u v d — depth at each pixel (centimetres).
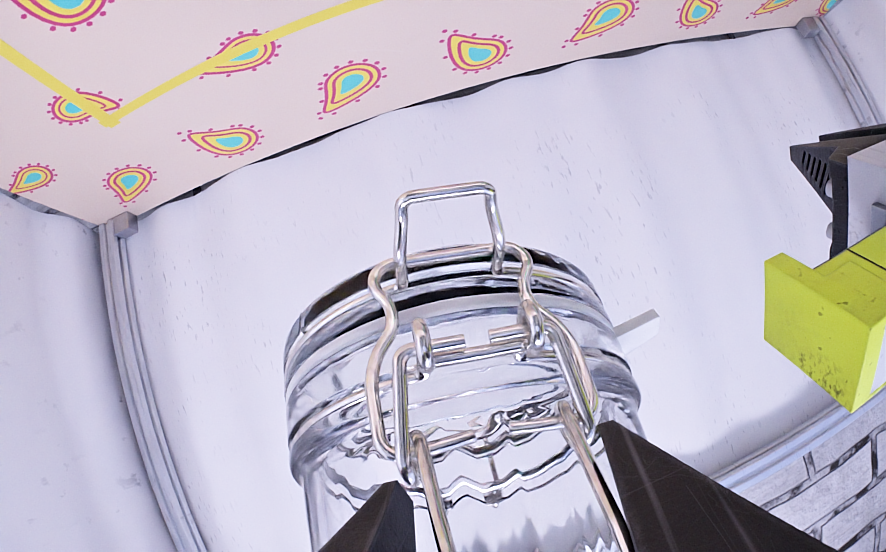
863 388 6.5
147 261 57.8
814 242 54.6
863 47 51.0
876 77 50.8
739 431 50.8
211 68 37.5
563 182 56.8
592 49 56.3
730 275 54.0
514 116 57.9
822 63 58.8
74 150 37.7
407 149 57.1
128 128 39.5
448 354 8.1
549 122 58.3
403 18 41.1
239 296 55.6
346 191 57.1
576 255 55.1
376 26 41.0
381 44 44.0
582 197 56.8
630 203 55.1
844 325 6.7
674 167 57.1
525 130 57.5
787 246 54.7
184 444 53.1
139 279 57.3
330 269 56.1
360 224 56.1
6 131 28.8
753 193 55.8
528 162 56.9
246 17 33.3
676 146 57.5
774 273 8.6
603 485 6.4
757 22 56.1
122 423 49.2
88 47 27.0
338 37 40.7
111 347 52.8
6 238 36.0
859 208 9.8
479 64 53.3
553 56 55.8
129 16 26.7
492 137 58.5
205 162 52.7
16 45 21.6
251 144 53.3
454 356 8.0
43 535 27.6
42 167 36.8
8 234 36.5
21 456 29.5
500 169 57.7
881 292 6.4
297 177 58.3
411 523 6.9
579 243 55.5
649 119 58.4
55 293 44.0
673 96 58.3
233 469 52.8
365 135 57.9
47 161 36.5
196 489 52.1
